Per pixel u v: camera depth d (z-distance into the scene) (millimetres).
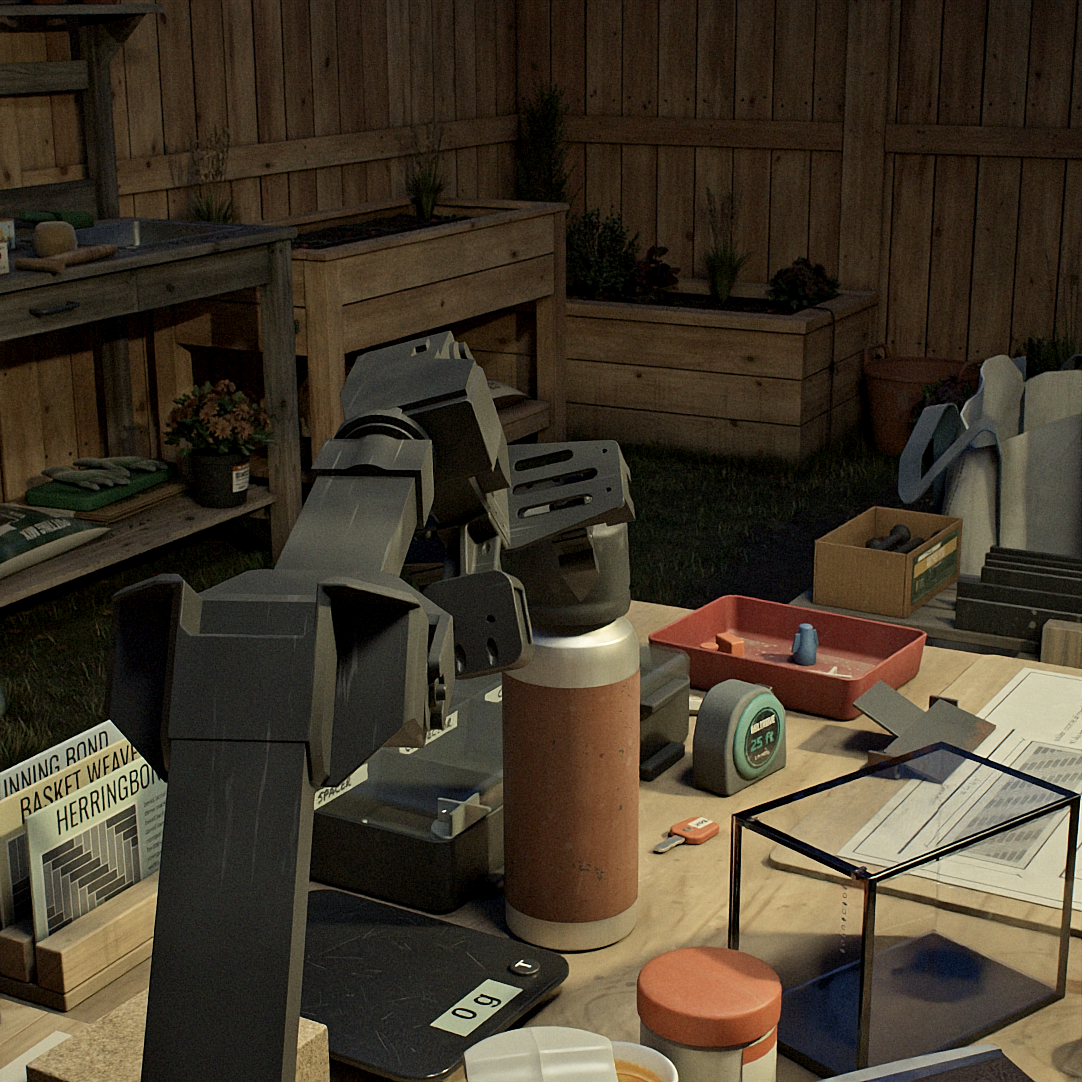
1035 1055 1068
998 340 6193
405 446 797
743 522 5327
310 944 1160
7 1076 1009
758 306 6352
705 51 6417
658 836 1348
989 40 5965
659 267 6458
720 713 1402
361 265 4949
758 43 6323
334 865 1268
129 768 1177
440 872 1224
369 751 578
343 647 587
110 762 1207
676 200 6605
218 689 566
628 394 6101
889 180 6230
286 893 548
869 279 6329
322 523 734
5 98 4597
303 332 4893
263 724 562
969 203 6125
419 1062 1031
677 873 1292
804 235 6416
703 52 6421
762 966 1014
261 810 555
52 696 4036
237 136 5430
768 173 6421
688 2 6402
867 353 6181
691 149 6530
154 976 544
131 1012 962
